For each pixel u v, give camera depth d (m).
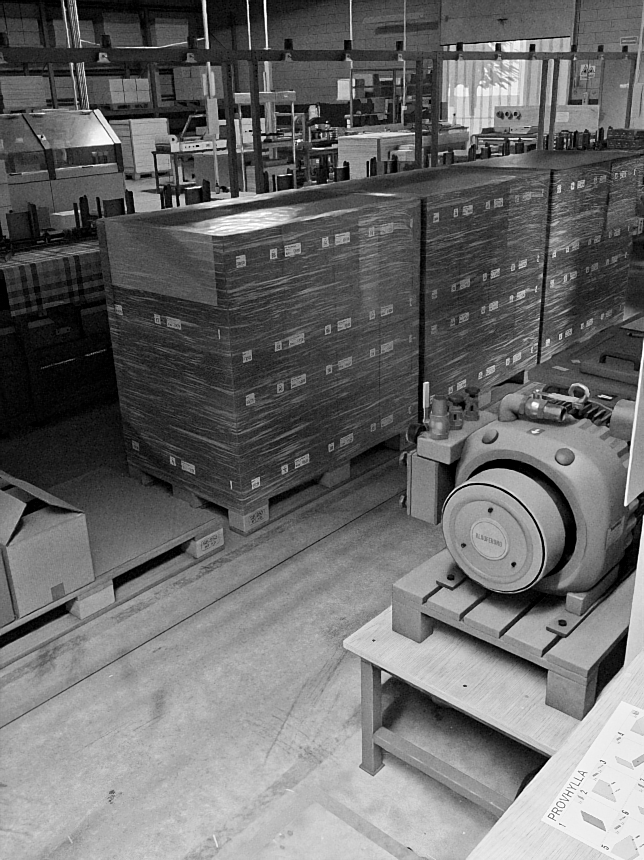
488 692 1.917
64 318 4.730
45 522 2.767
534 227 4.646
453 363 4.353
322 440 3.693
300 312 3.394
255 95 5.840
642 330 2.882
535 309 4.912
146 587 3.107
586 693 1.794
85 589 2.896
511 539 1.818
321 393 3.612
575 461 1.820
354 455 3.890
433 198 3.874
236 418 3.261
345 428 3.784
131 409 3.773
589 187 5.053
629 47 15.757
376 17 18.122
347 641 2.111
